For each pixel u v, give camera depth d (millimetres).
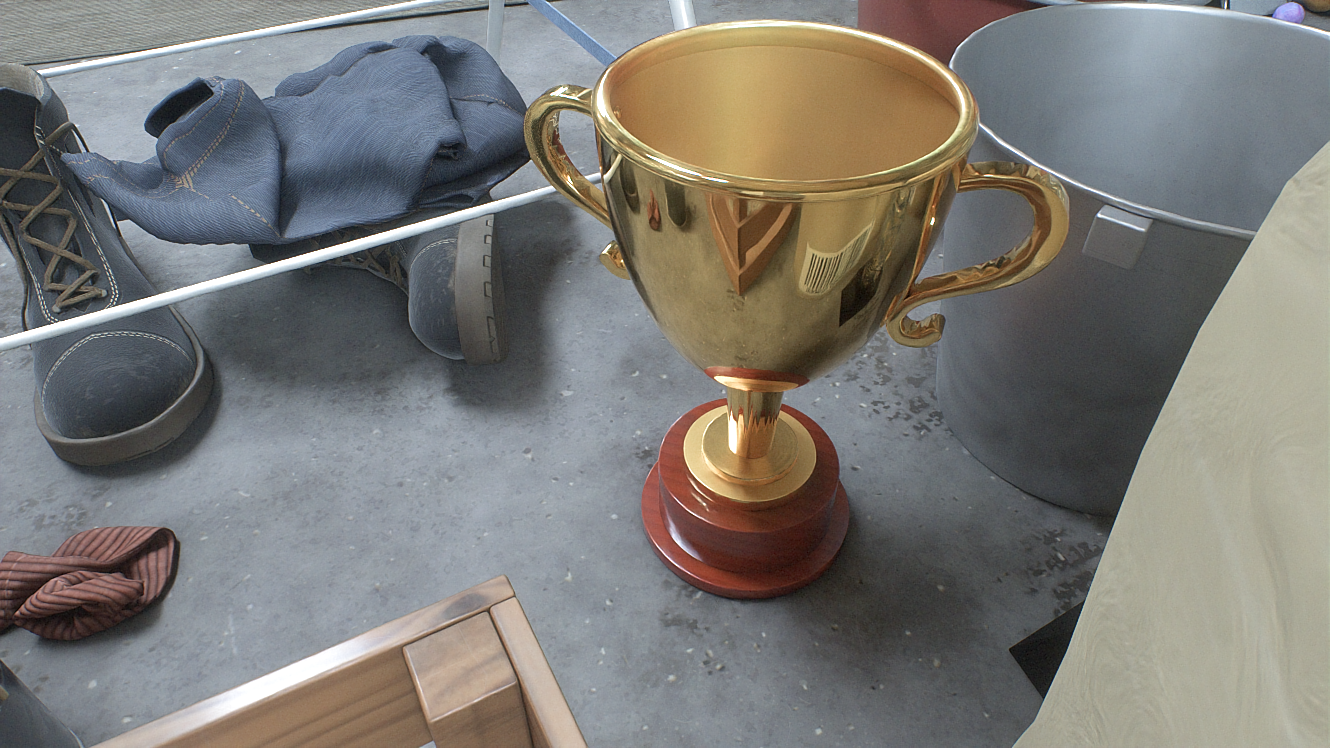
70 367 610
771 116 493
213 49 1176
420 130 643
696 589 555
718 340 410
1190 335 459
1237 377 166
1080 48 627
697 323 406
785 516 530
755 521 527
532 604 547
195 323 752
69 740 463
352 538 585
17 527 593
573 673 513
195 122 633
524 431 656
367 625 537
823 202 340
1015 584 556
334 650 248
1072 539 582
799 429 570
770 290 372
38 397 651
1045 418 553
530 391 688
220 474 627
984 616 540
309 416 669
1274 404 152
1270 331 157
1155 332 466
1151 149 659
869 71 460
